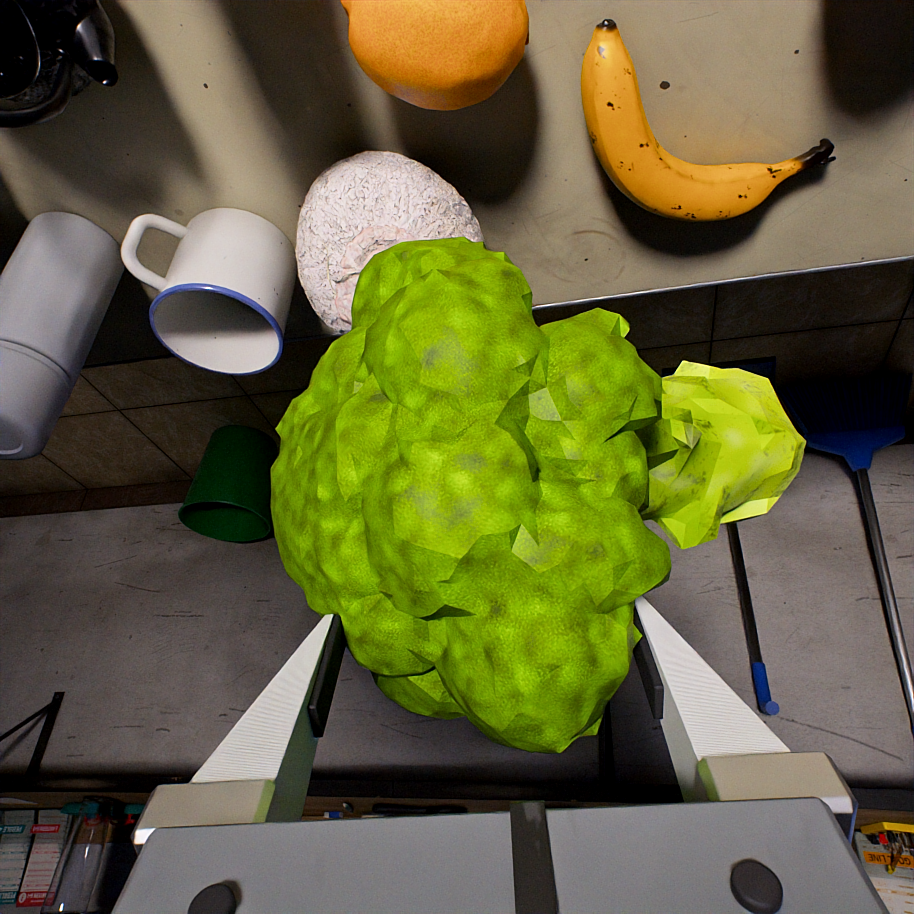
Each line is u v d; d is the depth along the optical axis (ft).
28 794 5.055
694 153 1.462
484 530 0.476
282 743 0.456
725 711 0.447
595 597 0.480
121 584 7.149
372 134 1.459
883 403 5.588
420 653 0.567
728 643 5.495
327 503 0.559
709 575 5.810
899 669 5.128
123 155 1.526
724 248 1.666
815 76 1.319
